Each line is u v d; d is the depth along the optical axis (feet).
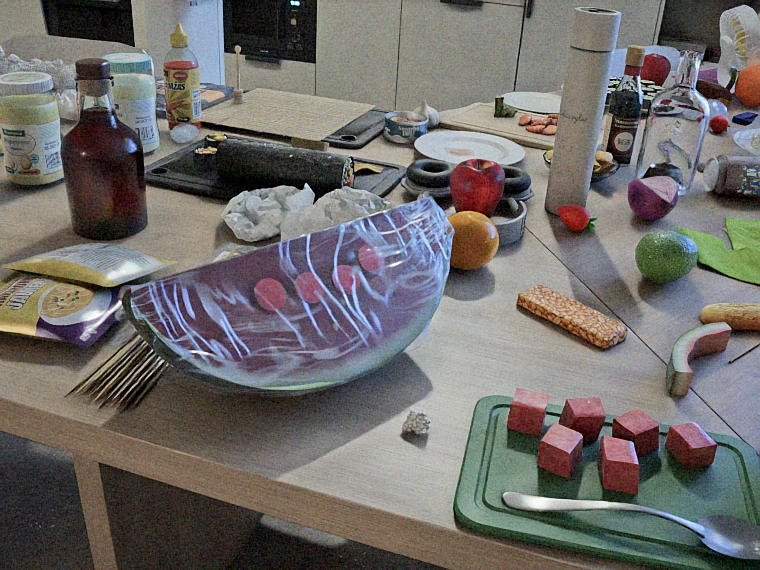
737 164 3.787
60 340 2.299
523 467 1.944
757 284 3.019
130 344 2.299
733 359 2.490
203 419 2.087
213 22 9.249
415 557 1.851
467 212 2.927
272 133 4.331
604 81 3.250
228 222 3.108
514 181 3.537
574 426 2.023
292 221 2.902
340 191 2.945
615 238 3.349
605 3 11.095
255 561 4.760
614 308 2.777
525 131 4.626
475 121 4.761
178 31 4.116
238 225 3.075
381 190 3.629
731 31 5.924
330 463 1.958
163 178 3.622
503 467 1.940
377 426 2.103
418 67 12.430
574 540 1.729
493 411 2.160
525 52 11.777
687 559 1.691
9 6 14.308
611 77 5.836
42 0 14.118
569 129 3.353
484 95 12.281
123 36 13.948
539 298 2.710
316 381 2.030
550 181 3.525
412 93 12.656
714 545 1.712
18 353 2.315
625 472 1.863
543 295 2.736
